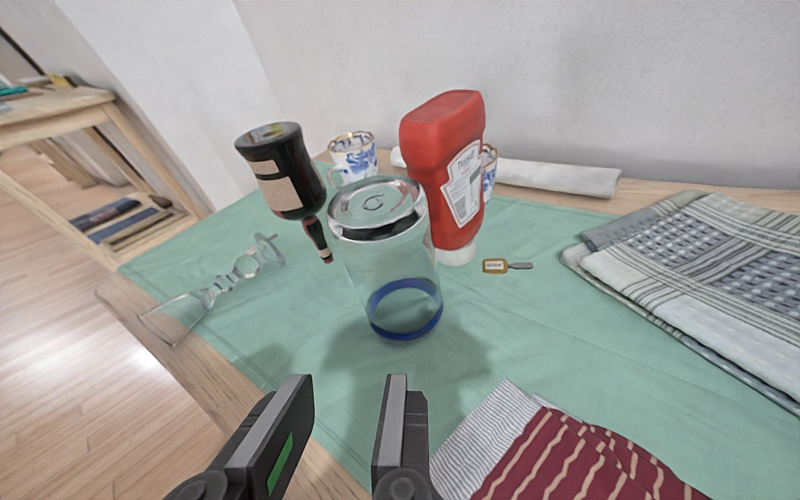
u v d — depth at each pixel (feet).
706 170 1.295
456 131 0.825
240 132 6.746
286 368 0.977
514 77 1.452
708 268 0.911
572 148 1.494
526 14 1.302
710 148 1.251
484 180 1.251
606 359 0.829
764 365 0.705
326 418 0.843
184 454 3.394
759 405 0.727
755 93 1.124
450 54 1.553
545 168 1.354
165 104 4.600
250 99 6.741
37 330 5.284
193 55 5.873
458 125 0.823
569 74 1.335
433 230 1.008
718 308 0.798
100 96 4.357
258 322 1.140
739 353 0.726
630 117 1.312
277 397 0.326
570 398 0.776
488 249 1.199
